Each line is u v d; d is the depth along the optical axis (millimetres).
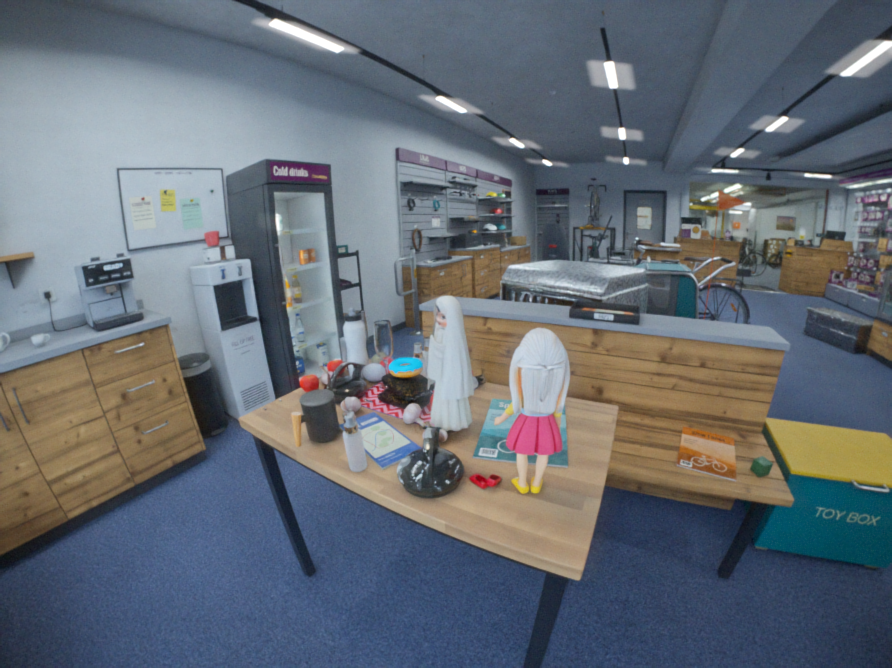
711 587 907
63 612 772
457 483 637
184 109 1832
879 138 2498
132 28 1403
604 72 2837
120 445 1332
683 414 1255
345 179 3252
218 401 2108
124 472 1343
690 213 14660
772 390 1037
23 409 961
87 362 1197
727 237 6186
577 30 2132
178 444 1608
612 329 1329
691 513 1259
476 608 1000
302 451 778
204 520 1349
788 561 901
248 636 859
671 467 1002
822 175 4501
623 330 1306
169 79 1691
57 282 1378
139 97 1567
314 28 1653
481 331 1666
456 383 777
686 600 888
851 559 777
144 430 1443
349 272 3483
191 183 1986
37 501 984
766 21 1278
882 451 812
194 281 2055
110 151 1507
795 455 925
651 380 1300
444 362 773
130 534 1191
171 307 2006
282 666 779
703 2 1527
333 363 1184
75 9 1120
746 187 7151
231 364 2105
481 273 5185
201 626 862
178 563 1097
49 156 1234
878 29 1220
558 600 507
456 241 5052
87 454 1191
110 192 1558
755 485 837
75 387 1152
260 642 845
